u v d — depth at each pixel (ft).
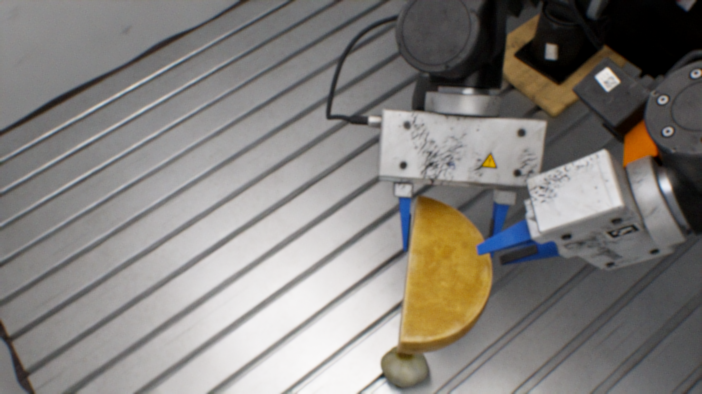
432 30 1.319
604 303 2.178
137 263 2.377
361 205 2.452
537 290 2.219
